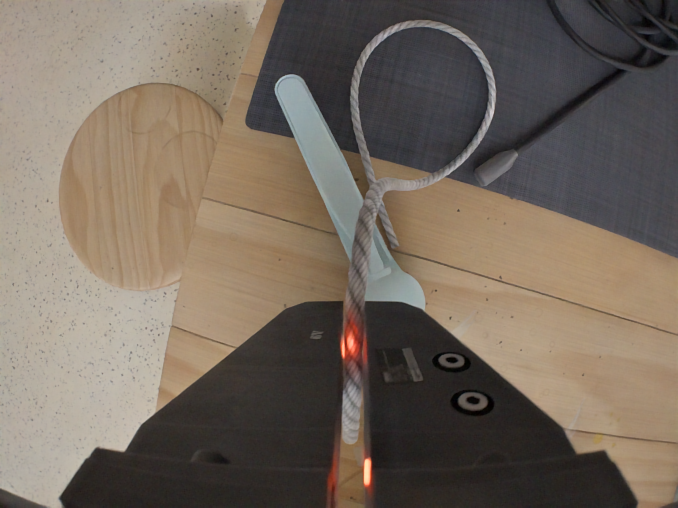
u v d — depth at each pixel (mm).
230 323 299
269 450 66
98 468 50
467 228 288
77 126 1095
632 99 274
